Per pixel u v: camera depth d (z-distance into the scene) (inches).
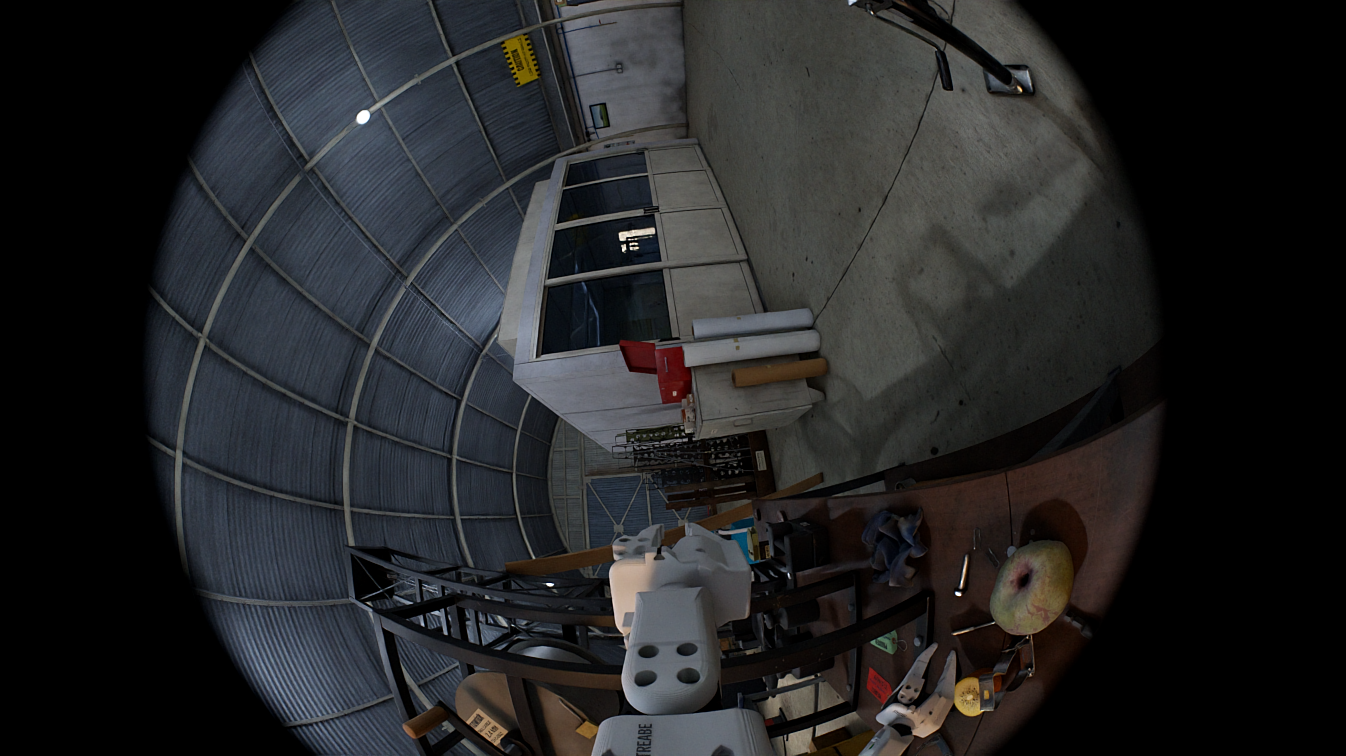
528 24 91.10
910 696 3.49
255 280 48.08
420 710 45.45
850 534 15.65
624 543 5.38
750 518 83.69
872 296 47.05
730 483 120.30
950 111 16.65
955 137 18.17
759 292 113.31
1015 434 15.79
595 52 129.60
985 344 23.14
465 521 188.06
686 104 172.97
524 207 198.20
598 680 7.67
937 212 26.70
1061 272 9.95
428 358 177.27
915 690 3.65
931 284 31.64
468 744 41.91
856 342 54.80
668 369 78.66
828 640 7.64
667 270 121.71
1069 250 8.13
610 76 148.11
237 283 37.62
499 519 235.11
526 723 6.57
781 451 107.90
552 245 132.67
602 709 9.19
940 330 31.32
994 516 5.30
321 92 38.58
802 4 28.71
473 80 104.28
